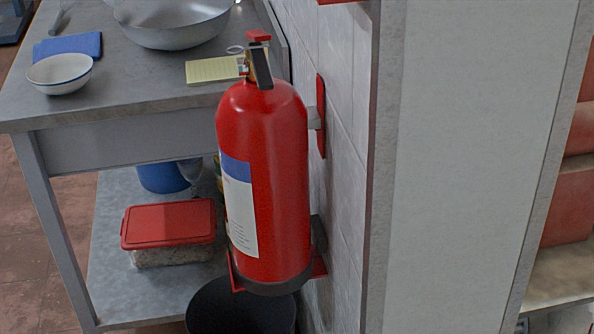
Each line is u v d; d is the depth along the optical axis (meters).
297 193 0.978
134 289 1.676
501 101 0.687
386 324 0.877
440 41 0.628
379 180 0.716
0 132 1.183
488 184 0.757
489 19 0.624
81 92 1.247
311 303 1.440
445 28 0.620
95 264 1.762
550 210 1.149
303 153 0.953
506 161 0.741
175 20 1.503
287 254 1.035
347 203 0.883
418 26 0.613
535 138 0.729
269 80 0.820
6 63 3.406
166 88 1.245
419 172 0.724
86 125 1.282
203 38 1.338
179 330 1.803
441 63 0.643
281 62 1.236
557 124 0.721
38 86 1.194
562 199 1.138
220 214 1.931
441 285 0.851
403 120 0.676
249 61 0.884
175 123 1.322
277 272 1.052
